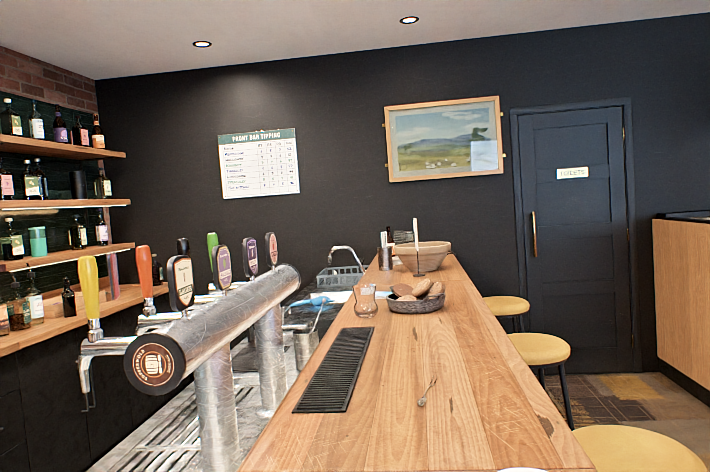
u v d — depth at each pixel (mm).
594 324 3946
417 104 3929
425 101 3948
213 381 1020
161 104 4178
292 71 4043
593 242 3903
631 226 3838
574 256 3926
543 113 3882
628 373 3919
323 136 4053
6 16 2815
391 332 1453
